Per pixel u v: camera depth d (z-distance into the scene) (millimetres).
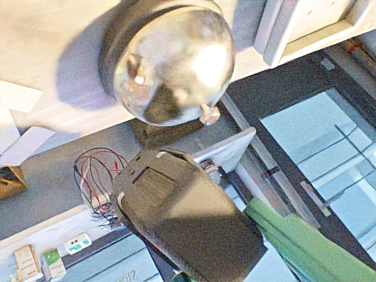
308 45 243
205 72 163
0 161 200
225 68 173
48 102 184
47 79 170
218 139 1780
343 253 117
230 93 1987
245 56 259
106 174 1568
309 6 220
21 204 1430
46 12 140
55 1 139
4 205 1416
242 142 1497
